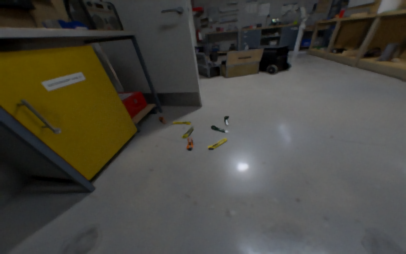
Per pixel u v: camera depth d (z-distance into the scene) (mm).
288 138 1073
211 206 695
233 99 1794
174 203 724
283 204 675
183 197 747
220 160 944
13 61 534
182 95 1623
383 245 523
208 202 713
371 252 510
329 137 1044
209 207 692
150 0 1121
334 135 1057
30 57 579
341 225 585
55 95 661
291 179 782
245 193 737
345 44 3511
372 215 606
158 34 1266
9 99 524
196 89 1547
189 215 669
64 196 813
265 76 2556
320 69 2638
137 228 641
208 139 1146
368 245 527
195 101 1645
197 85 1515
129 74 1568
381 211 616
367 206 637
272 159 913
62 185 881
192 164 935
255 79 2451
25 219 720
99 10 948
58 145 672
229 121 1353
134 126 1198
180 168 915
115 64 1520
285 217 628
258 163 896
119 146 1037
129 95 1354
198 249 559
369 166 809
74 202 776
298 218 620
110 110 961
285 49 2529
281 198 699
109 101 953
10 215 744
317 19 4869
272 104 1581
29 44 922
